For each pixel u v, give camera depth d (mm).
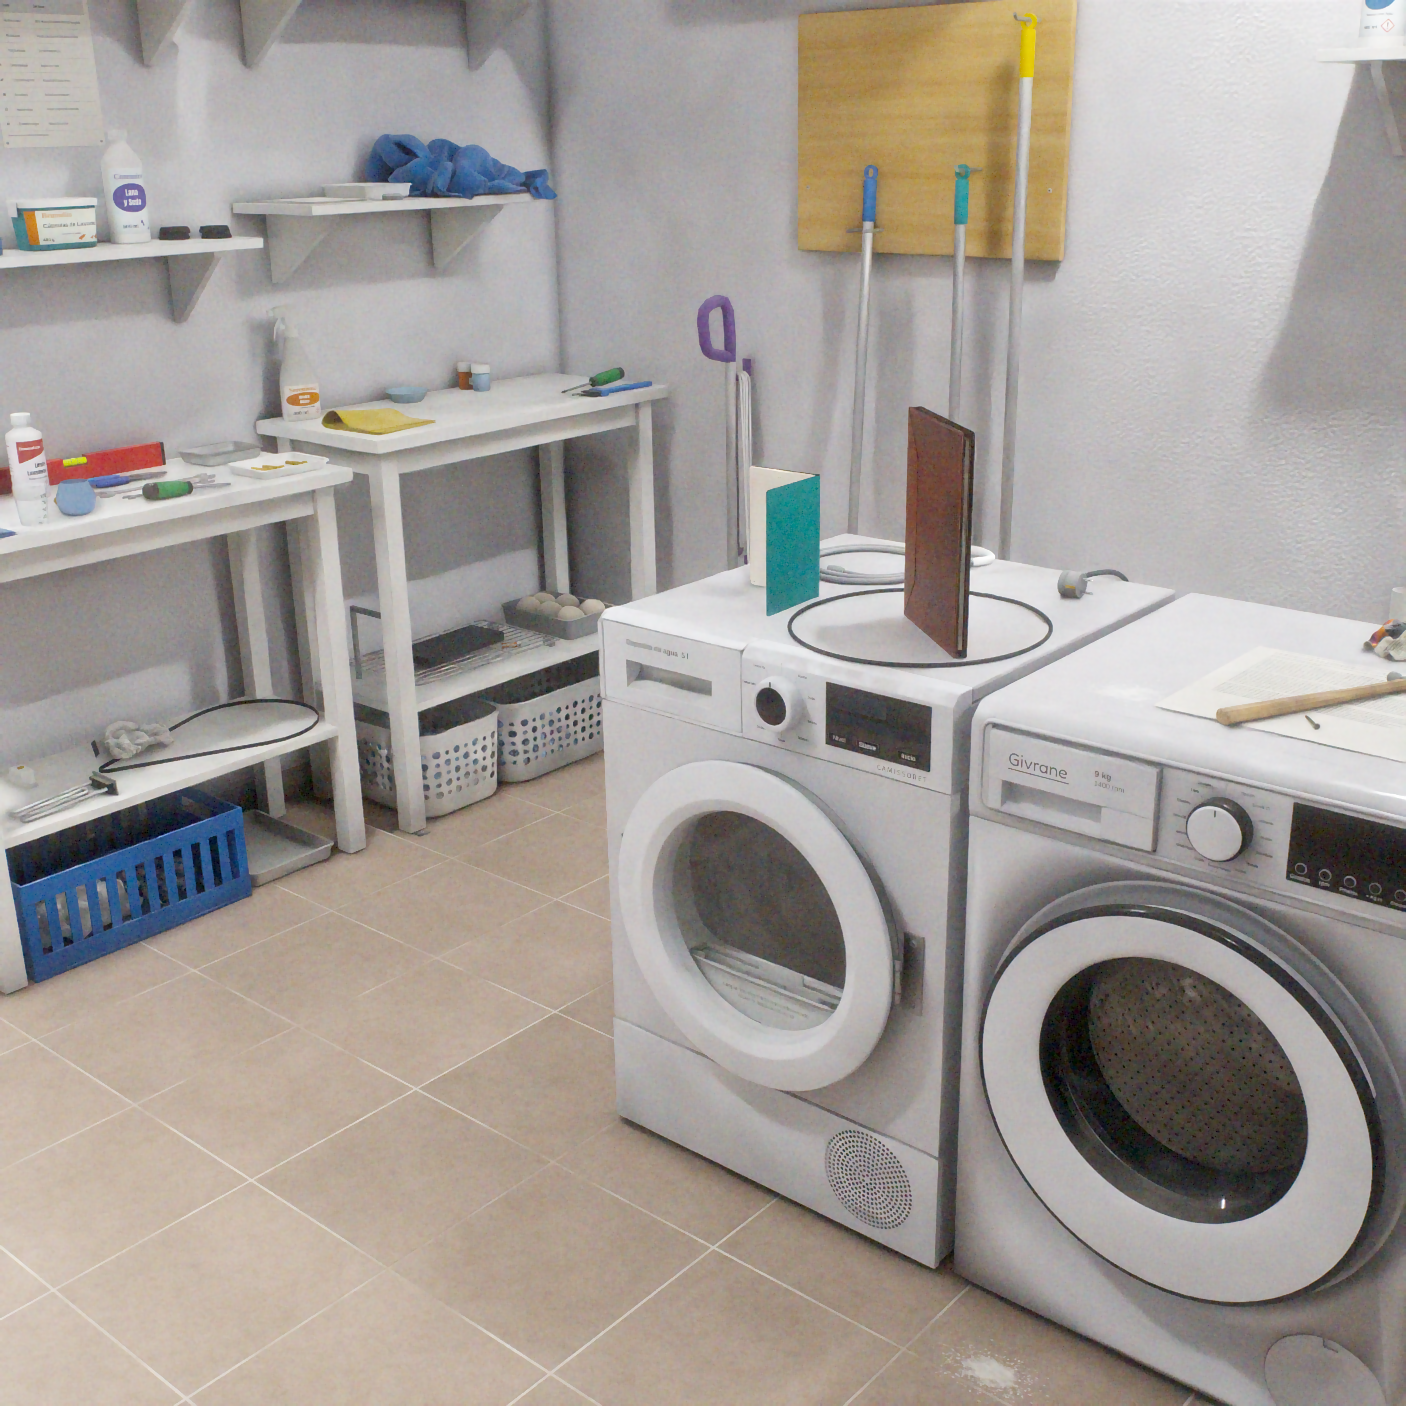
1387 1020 1743
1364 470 3037
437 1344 2165
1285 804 1749
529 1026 2926
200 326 3494
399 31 3723
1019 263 3304
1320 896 1750
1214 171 3072
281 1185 2497
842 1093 2294
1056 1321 2161
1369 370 2985
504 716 3931
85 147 3224
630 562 4342
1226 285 3114
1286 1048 1781
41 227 3046
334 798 3607
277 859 3602
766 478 2404
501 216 4060
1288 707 1901
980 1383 2080
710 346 3744
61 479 3273
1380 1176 1749
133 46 3256
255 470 3268
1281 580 3196
